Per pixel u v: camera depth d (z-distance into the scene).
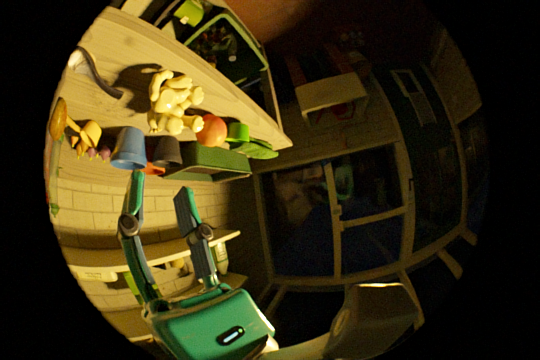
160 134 0.332
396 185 2.835
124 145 0.212
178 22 0.368
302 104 0.816
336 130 1.066
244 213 1.122
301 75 0.872
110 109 0.148
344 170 4.498
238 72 0.752
